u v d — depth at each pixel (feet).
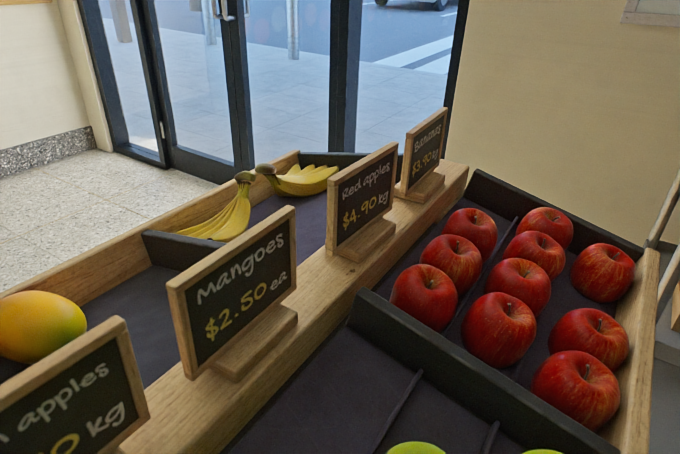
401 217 2.104
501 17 4.650
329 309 1.583
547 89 4.696
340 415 1.411
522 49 4.667
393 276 1.957
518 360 1.700
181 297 1.082
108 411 1.007
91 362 0.929
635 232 4.815
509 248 2.092
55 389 0.880
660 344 3.026
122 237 2.176
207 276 1.148
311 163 3.120
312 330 1.518
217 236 2.177
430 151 2.304
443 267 1.818
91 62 8.877
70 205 7.771
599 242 2.308
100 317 1.911
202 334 1.198
